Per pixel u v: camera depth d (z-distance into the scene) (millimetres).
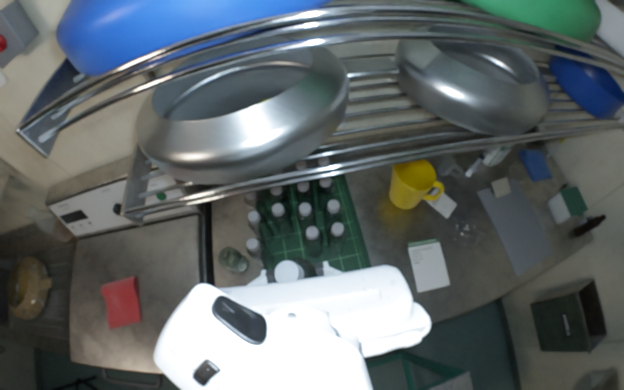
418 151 320
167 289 639
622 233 437
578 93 367
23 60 271
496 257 632
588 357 515
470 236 674
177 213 735
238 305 118
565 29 149
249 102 427
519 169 764
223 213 784
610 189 488
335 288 205
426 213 725
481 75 296
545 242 620
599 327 494
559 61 391
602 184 526
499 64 443
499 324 1237
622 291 411
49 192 618
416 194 634
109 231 745
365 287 199
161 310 610
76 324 584
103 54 144
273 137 290
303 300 195
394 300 173
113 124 524
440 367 699
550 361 758
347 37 170
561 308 646
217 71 463
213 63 170
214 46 188
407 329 157
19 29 195
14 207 649
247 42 421
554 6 134
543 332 736
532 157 760
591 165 570
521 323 1045
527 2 150
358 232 716
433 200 693
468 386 529
